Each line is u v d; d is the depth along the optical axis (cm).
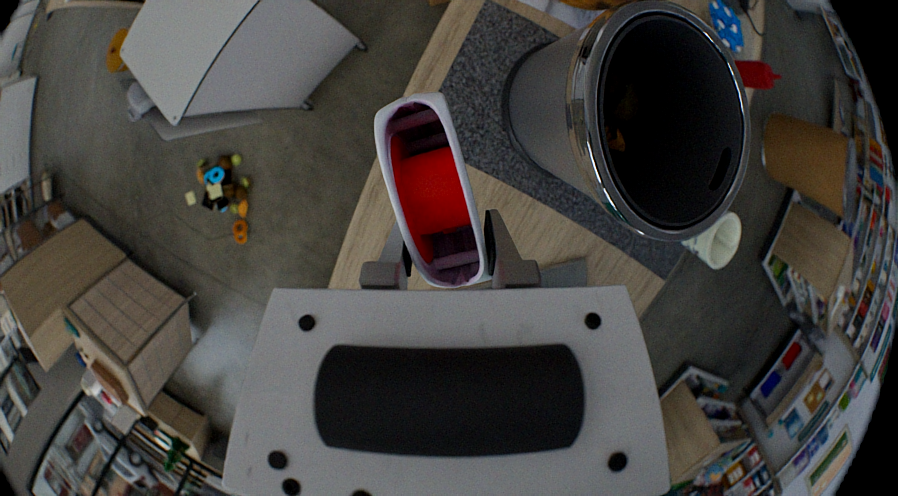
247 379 8.6
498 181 50.2
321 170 145.0
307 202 152.5
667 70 24.1
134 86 46.2
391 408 6.8
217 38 44.6
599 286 10.2
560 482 6.1
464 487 6.4
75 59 91.1
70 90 104.6
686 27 14.2
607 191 21.2
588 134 19.5
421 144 18.4
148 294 156.2
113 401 217.5
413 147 18.5
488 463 6.8
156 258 174.5
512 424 6.4
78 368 210.3
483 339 9.3
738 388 232.0
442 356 7.9
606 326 9.1
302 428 7.6
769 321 180.5
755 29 24.4
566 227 53.1
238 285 178.5
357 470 6.8
